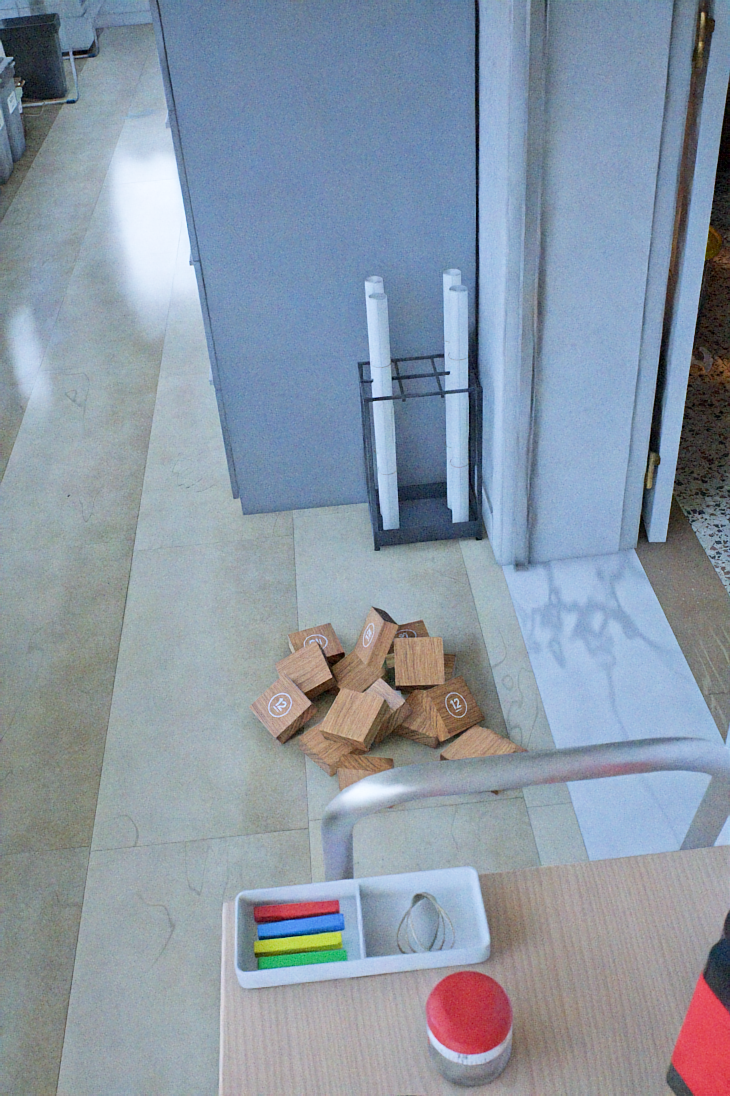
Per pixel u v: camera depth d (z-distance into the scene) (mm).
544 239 1994
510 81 1817
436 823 1910
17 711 2199
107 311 3736
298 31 2018
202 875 1853
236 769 2040
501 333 2120
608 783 1956
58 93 6117
